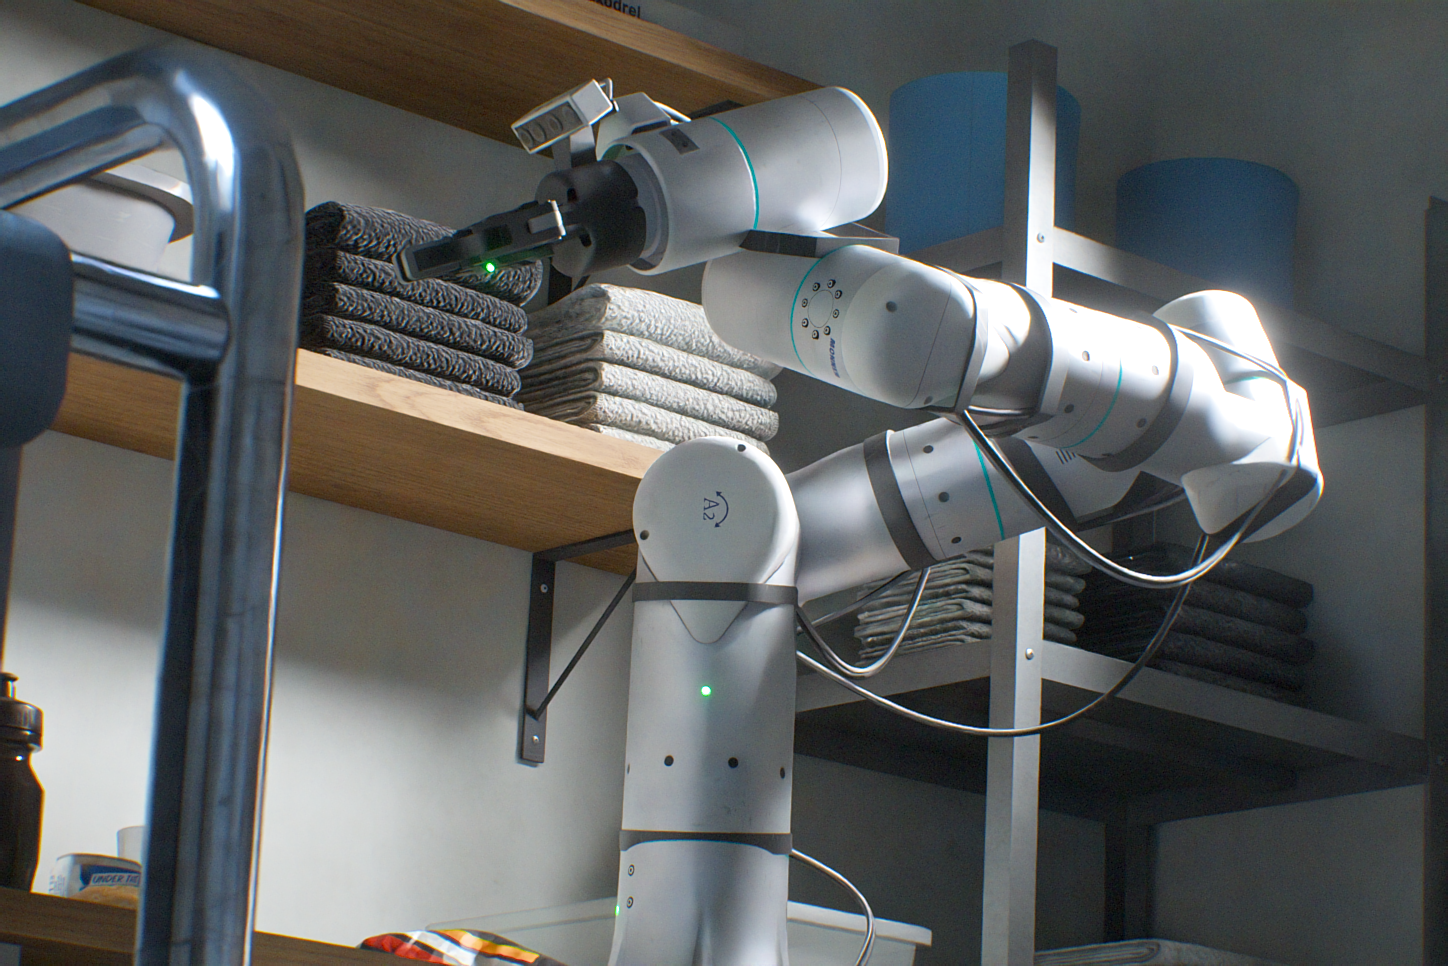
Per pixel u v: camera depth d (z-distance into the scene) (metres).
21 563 3.268
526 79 3.518
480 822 3.530
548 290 3.678
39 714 3.029
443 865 3.496
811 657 3.820
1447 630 3.802
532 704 3.582
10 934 2.555
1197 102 4.225
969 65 4.097
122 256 3.111
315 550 3.462
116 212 3.106
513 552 3.604
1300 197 4.090
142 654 3.330
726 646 3.074
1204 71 4.227
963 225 3.685
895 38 4.033
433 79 3.528
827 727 3.810
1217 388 3.068
